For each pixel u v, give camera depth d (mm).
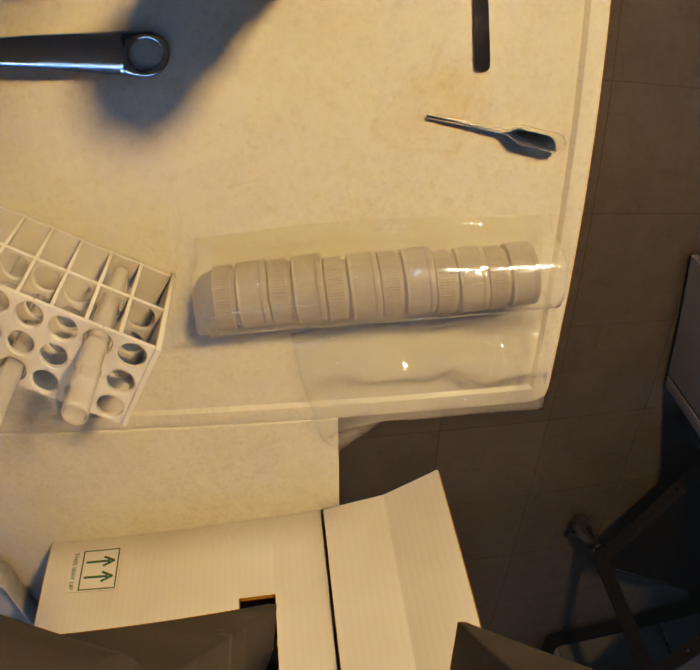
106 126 428
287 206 477
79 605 593
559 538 2253
